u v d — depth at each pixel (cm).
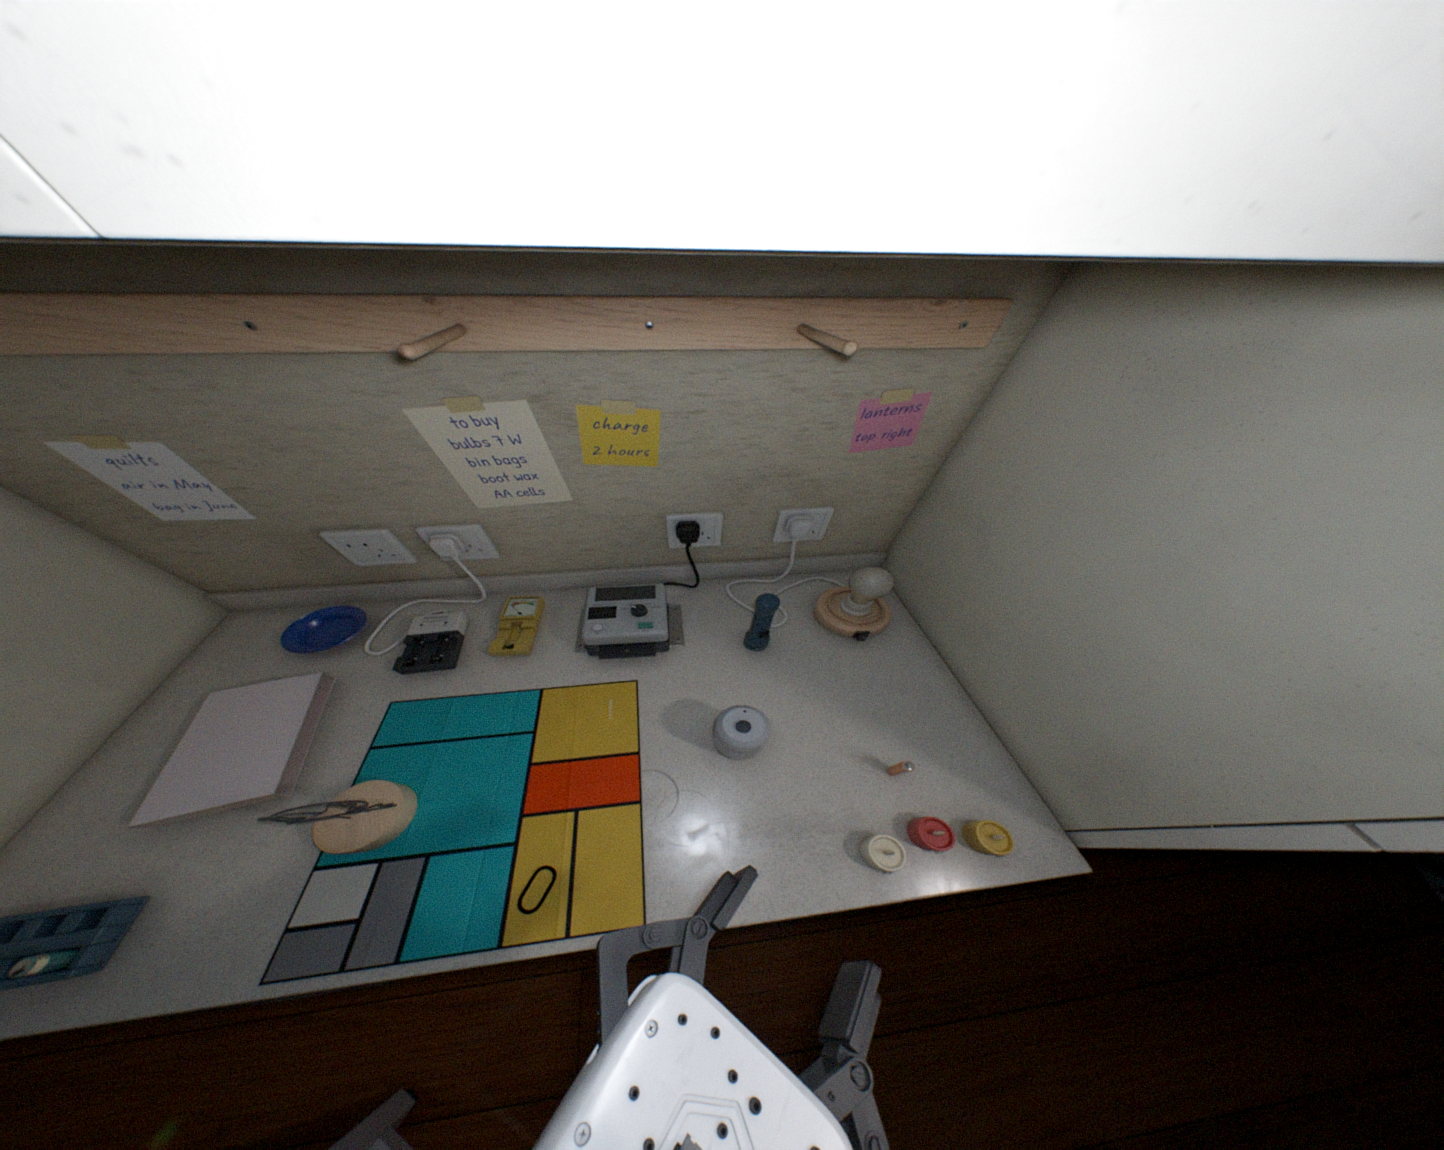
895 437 52.6
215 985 35.0
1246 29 6.7
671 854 42.8
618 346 38.0
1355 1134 76.6
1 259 29.6
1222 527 29.9
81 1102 76.2
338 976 35.6
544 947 37.2
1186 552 32.1
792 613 68.9
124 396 38.3
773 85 6.6
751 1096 15.8
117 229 7.2
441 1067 80.2
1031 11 6.3
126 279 31.3
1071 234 8.8
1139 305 33.3
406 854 42.2
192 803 43.3
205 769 45.9
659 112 6.7
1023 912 100.0
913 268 36.6
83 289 31.5
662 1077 15.8
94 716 49.8
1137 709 36.8
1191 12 6.5
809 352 42.0
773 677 59.3
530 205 7.5
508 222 7.7
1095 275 36.2
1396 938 97.9
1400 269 21.8
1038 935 96.9
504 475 50.8
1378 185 8.7
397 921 38.3
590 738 51.8
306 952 36.6
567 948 37.2
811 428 50.1
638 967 91.3
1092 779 41.7
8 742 43.3
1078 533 40.2
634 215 7.8
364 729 52.2
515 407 43.5
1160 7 6.4
